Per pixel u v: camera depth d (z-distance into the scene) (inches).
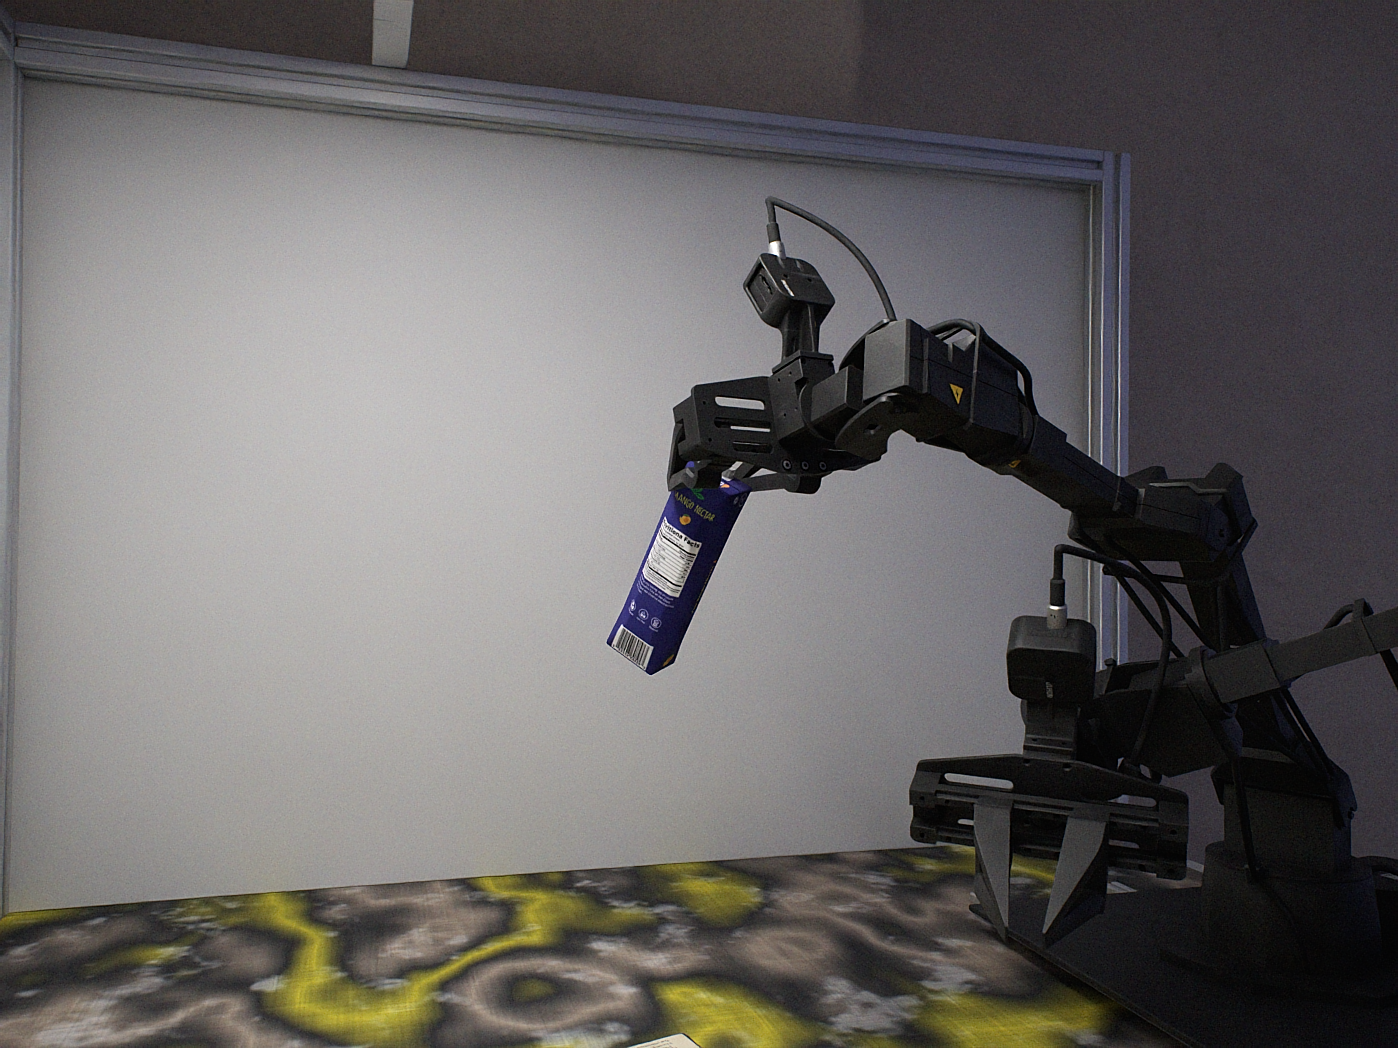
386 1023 35.52
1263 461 100.69
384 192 50.16
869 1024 35.72
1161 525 31.81
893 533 56.43
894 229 56.67
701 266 53.98
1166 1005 34.87
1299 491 101.59
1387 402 104.12
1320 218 102.54
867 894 48.89
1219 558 35.53
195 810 47.79
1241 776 35.63
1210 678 27.83
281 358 48.92
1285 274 101.53
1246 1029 33.26
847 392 27.82
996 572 57.91
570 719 52.01
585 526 52.32
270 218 48.89
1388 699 103.67
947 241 57.43
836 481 55.66
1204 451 99.17
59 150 46.80
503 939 42.99
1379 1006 34.89
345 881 49.32
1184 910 43.97
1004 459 28.86
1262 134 101.09
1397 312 104.53
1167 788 25.86
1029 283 58.64
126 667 47.17
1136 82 97.92
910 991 38.38
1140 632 97.30
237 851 48.20
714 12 61.62
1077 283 59.39
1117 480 31.47
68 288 46.80
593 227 52.62
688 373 53.73
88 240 47.03
